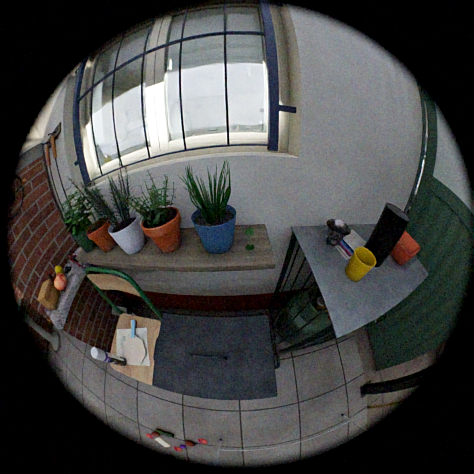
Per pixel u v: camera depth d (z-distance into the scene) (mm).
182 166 380
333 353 672
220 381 269
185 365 303
